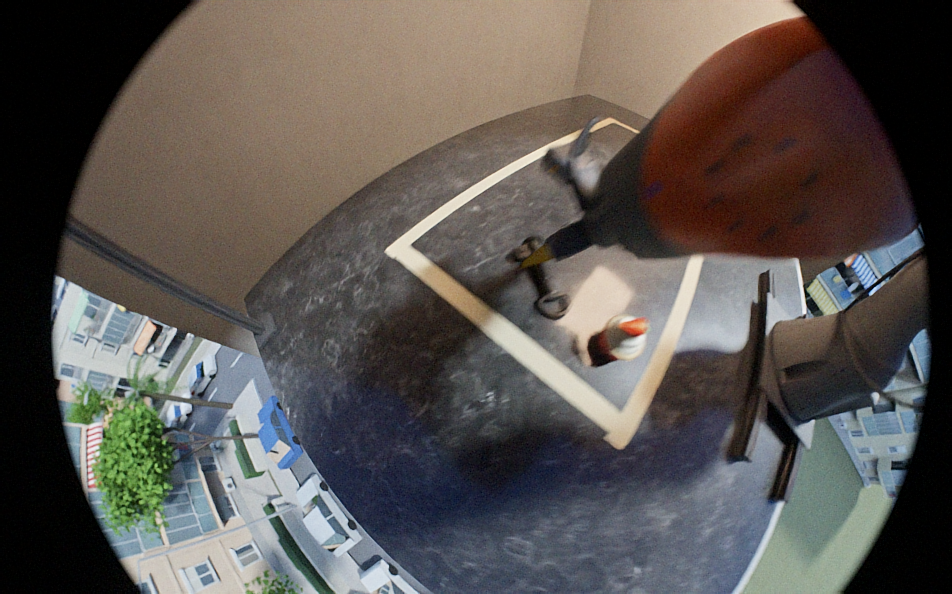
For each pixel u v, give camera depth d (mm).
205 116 152
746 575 132
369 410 286
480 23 387
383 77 396
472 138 555
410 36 331
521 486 249
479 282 358
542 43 560
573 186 191
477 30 407
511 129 580
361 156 553
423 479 253
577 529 222
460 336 325
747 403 264
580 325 329
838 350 128
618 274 363
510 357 313
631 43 505
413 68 424
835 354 133
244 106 208
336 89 341
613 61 636
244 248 431
